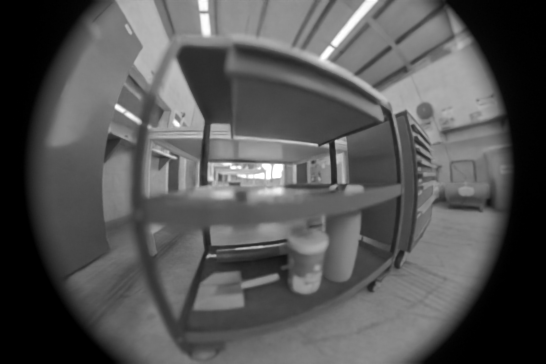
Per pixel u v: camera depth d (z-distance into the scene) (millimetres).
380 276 295
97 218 365
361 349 122
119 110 2074
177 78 1817
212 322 169
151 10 540
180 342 98
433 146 1300
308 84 218
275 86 227
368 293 326
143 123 129
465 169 747
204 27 1395
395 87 1872
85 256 224
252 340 206
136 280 319
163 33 939
